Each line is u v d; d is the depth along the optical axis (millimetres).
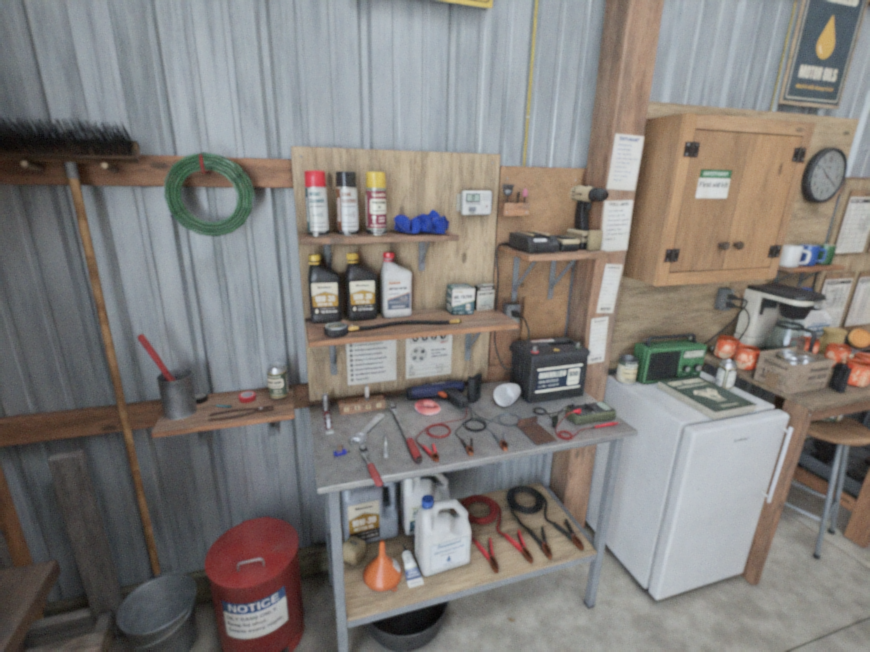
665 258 1662
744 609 1858
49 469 1534
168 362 1547
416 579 1610
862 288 2475
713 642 1722
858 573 2042
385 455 1391
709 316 2199
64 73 1234
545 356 1696
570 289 1962
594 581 1803
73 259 1386
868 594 1938
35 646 1601
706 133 1553
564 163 1772
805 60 1920
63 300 1395
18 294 1355
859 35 2024
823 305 2263
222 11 1301
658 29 1535
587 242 1621
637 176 1686
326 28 1390
